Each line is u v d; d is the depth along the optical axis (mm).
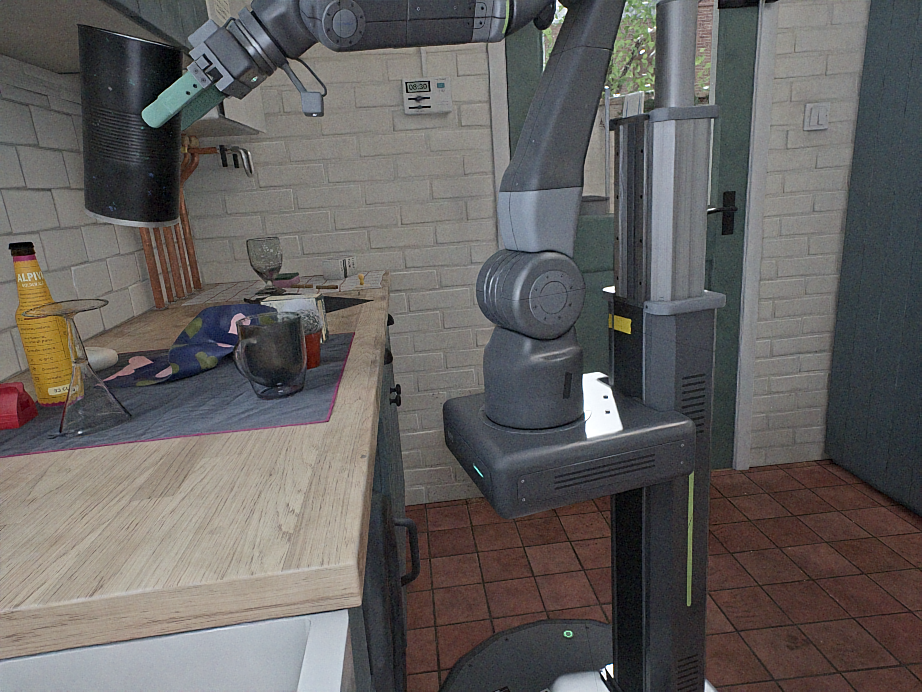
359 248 2044
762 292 2233
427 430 2239
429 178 2013
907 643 1524
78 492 603
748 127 2079
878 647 1516
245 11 675
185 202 1930
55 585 458
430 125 1970
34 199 1150
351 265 1943
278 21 673
